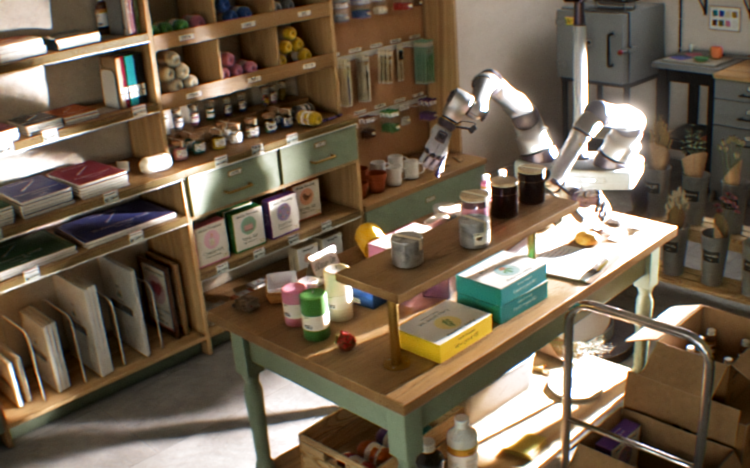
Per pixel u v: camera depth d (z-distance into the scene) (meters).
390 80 4.645
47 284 3.585
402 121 4.866
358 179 4.216
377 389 1.932
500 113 5.575
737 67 4.912
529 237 2.318
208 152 3.702
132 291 3.511
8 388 3.303
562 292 2.311
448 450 2.340
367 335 2.176
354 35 4.525
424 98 4.963
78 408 3.425
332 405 3.342
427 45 4.790
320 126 3.965
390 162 4.694
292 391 3.461
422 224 2.869
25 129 3.125
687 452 2.378
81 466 3.050
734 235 3.742
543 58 5.794
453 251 2.023
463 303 2.252
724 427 2.270
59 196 3.139
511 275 2.204
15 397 3.266
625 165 3.205
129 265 3.860
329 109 4.205
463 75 5.233
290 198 4.006
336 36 4.438
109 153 3.668
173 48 3.778
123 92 3.392
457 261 1.968
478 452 2.563
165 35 3.408
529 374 2.846
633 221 2.747
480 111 2.816
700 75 5.025
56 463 3.073
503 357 2.213
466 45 5.194
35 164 3.433
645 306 2.754
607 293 2.550
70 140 3.523
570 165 2.852
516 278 2.185
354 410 2.108
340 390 2.125
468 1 5.123
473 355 2.039
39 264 3.152
